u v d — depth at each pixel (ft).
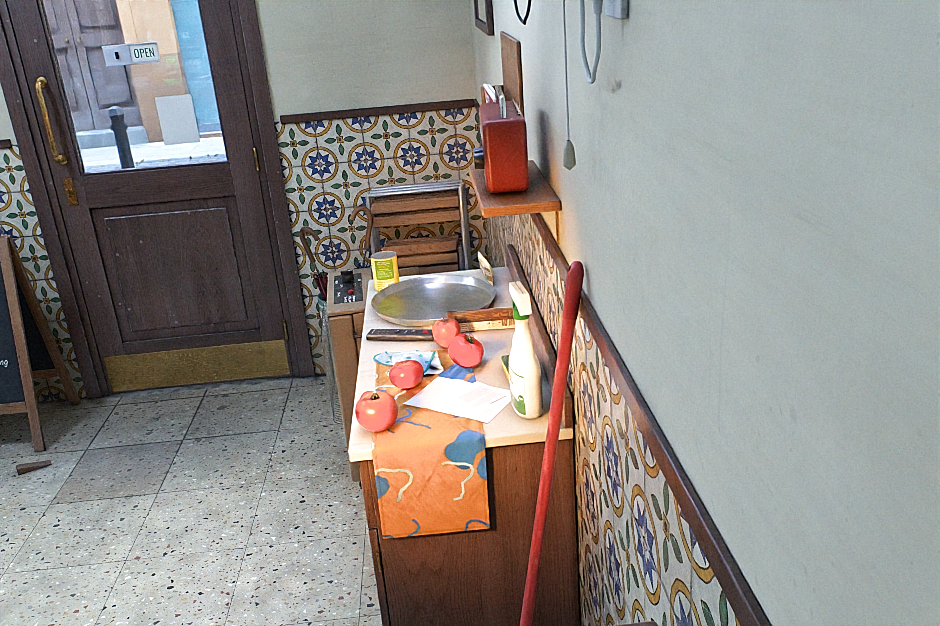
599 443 4.782
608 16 3.556
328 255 12.768
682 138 2.711
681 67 2.650
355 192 12.449
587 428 5.149
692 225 2.696
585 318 4.606
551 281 6.108
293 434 11.757
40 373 12.716
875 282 1.608
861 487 1.743
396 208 12.196
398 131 12.174
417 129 12.184
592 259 4.449
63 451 11.797
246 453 11.375
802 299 1.937
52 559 9.536
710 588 2.890
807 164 1.844
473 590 6.110
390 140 12.212
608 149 3.807
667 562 3.463
